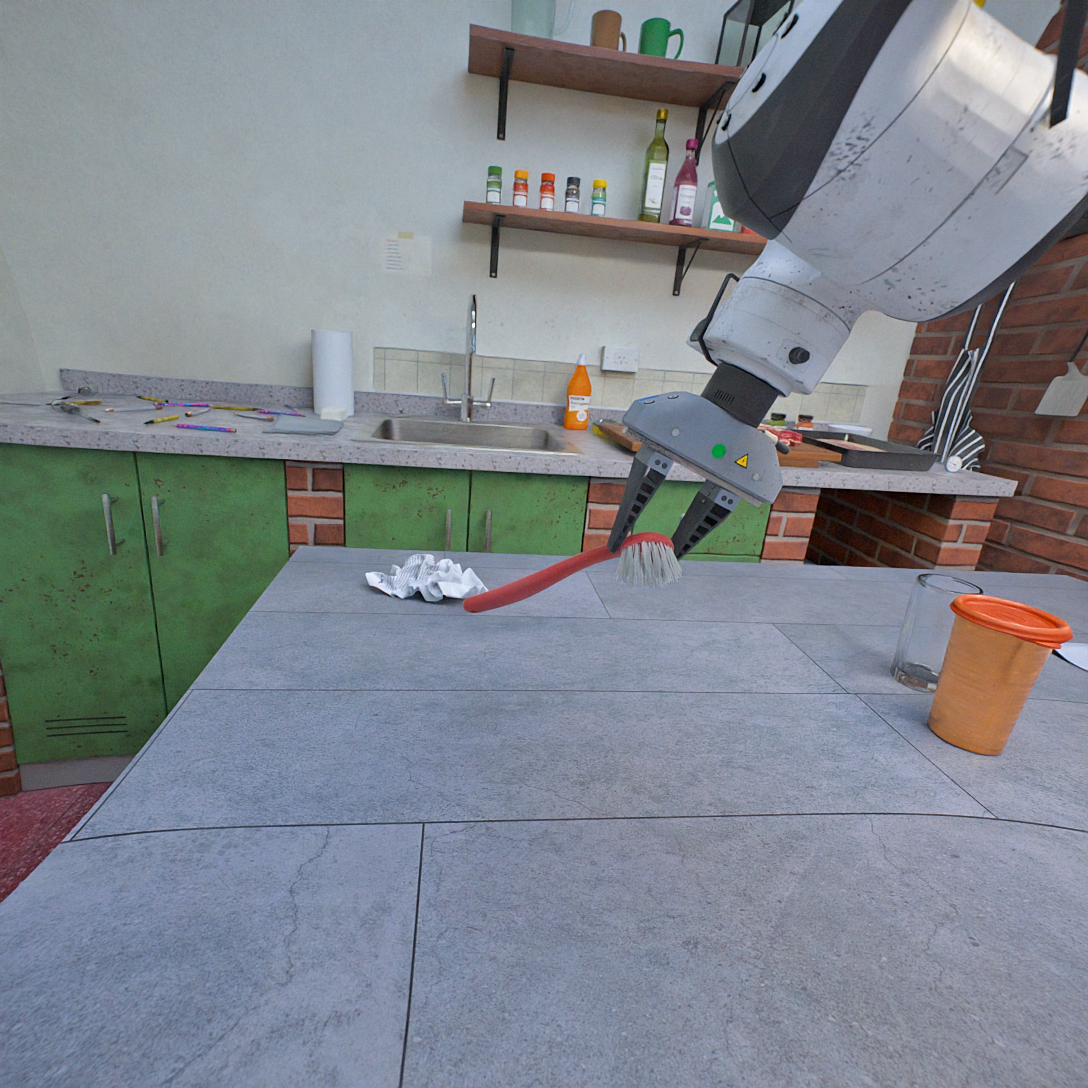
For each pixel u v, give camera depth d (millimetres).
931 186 293
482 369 1870
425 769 569
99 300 1689
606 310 1873
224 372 1786
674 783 579
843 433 1922
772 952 424
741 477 452
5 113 1573
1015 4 1791
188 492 1316
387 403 1854
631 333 1904
